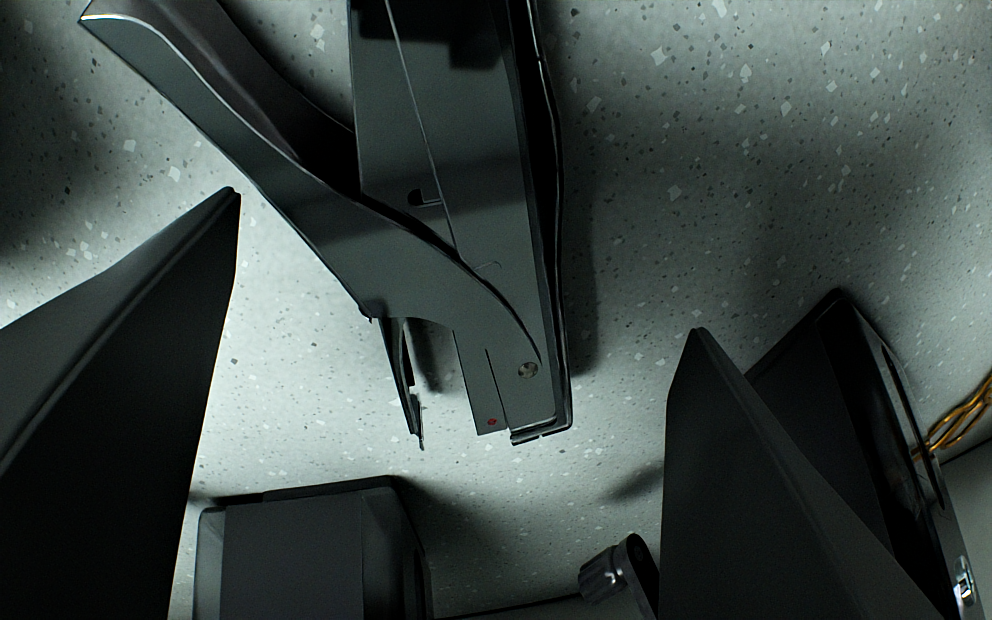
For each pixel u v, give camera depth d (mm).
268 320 149
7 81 85
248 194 122
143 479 55
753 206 150
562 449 216
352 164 121
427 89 96
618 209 144
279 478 202
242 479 200
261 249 133
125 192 113
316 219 107
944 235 172
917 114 135
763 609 63
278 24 99
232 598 182
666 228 151
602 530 275
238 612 180
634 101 124
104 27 70
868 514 149
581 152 131
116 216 117
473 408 160
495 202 114
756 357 199
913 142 141
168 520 64
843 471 160
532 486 232
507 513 245
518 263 126
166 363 59
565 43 113
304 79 108
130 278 51
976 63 123
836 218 158
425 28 89
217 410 171
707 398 84
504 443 207
